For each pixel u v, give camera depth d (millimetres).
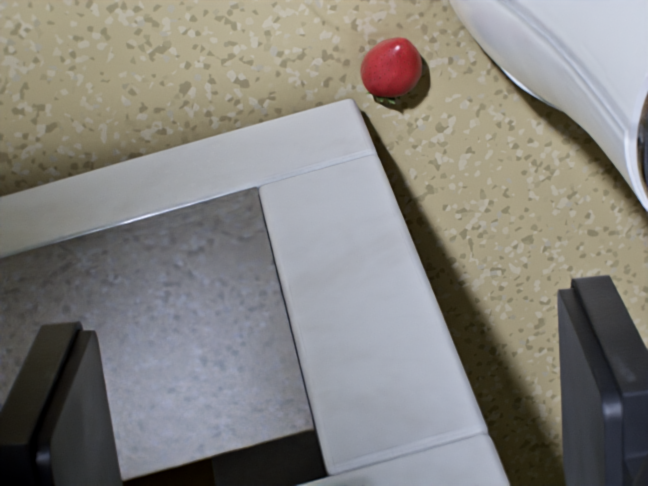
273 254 487
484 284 638
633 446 163
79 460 181
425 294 445
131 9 550
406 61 552
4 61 552
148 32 556
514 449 689
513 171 612
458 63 582
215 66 567
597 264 642
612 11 421
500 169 610
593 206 627
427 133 596
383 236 477
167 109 573
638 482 146
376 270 461
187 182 538
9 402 174
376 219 487
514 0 484
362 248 474
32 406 172
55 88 561
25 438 164
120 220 526
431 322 432
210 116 578
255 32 562
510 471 696
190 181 538
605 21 424
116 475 204
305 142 543
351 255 472
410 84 560
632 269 647
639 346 172
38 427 169
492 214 621
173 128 578
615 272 646
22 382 179
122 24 552
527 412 679
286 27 563
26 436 164
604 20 424
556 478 703
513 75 527
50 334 194
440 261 629
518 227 626
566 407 197
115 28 553
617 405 163
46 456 165
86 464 184
